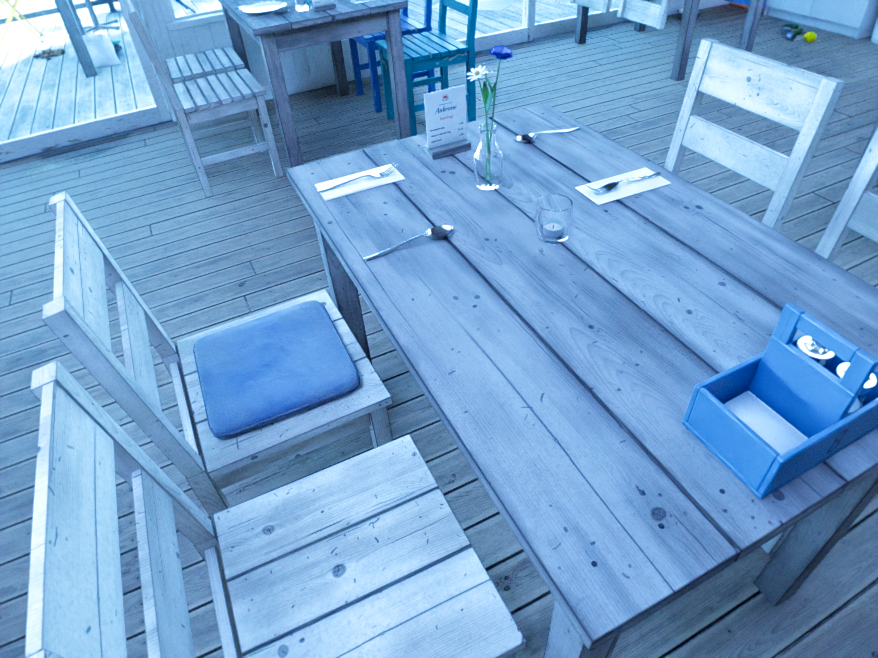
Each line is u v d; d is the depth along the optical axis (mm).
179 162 3270
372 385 1232
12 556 1466
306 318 1368
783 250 1007
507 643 827
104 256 1141
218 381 1226
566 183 1238
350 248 1096
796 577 1168
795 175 1402
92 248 1080
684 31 3573
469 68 3147
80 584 539
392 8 2667
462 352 863
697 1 3457
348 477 1060
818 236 2337
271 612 880
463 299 958
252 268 2408
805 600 1267
